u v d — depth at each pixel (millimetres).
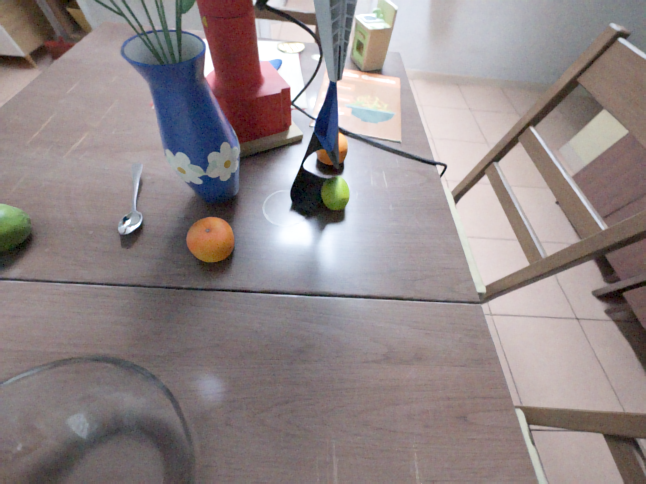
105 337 295
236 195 421
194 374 282
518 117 2055
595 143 1626
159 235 371
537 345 1091
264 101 430
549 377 1027
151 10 1143
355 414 274
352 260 374
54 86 539
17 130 461
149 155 454
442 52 2080
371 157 499
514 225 658
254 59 397
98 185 410
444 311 343
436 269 377
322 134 315
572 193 534
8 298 309
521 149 1830
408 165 495
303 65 673
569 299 1220
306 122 542
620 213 1197
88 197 396
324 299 339
